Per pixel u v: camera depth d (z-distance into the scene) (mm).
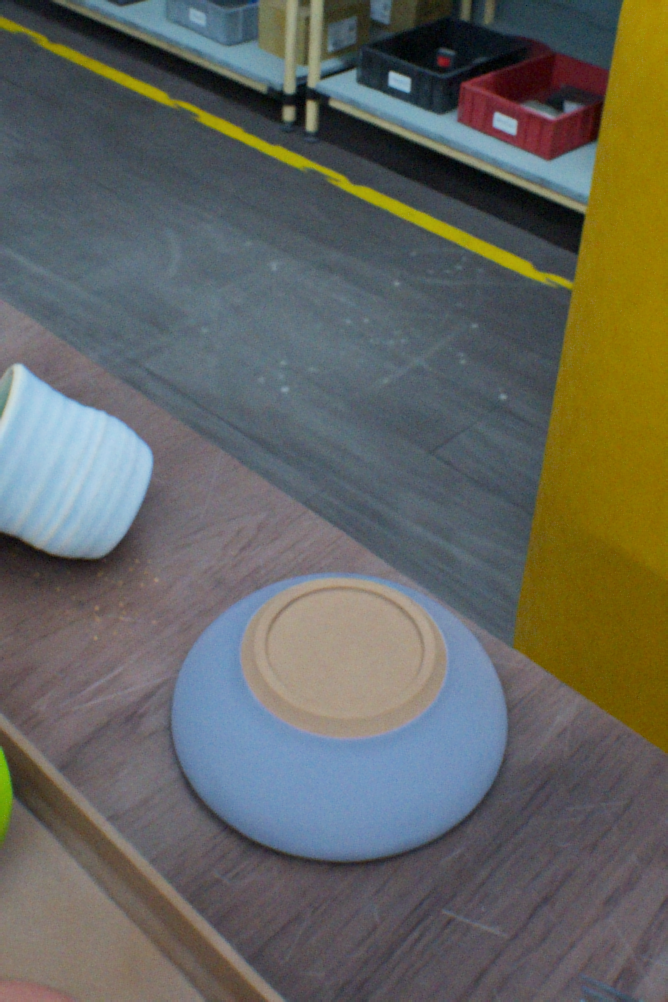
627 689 1256
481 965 515
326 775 554
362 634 609
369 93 2847
